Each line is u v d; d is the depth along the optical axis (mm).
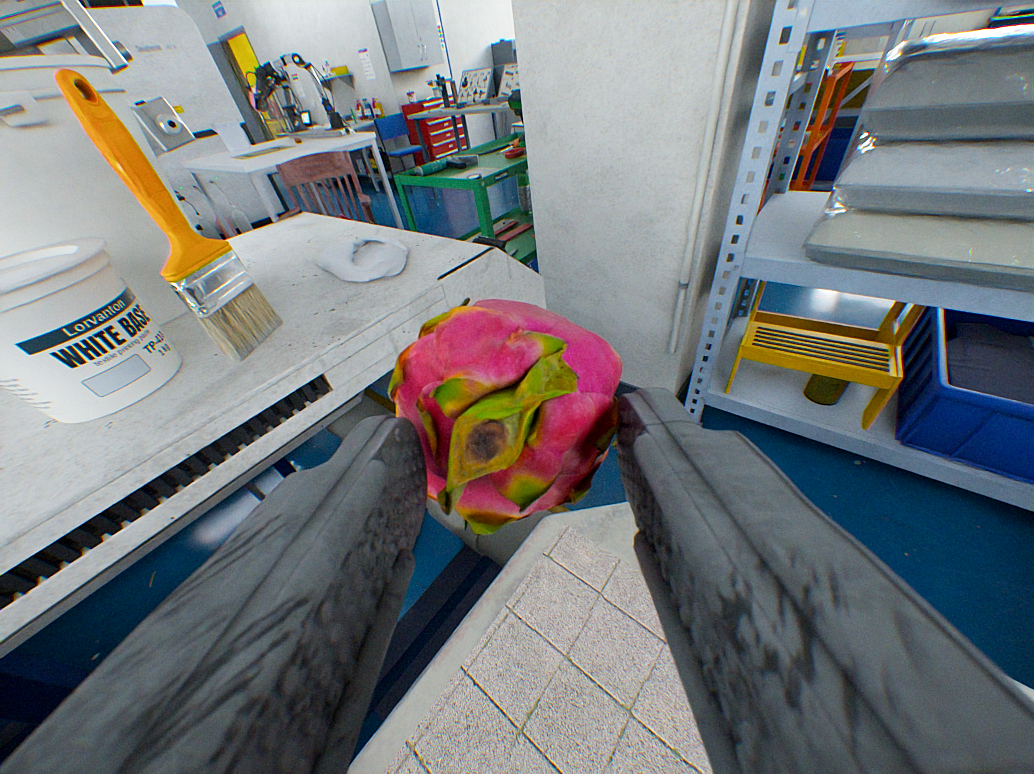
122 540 310
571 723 237
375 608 65
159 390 371
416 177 1431
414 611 546
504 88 3766
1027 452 913
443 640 910
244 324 393
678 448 60
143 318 361
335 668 52
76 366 317
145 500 315
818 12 688
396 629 531
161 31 2944
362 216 4473
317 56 5360
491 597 300
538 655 266
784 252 991
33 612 282
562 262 1386
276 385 364
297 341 408
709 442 59
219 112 3361
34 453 323
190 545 1380
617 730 232
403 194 1535
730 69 799
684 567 53
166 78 3050
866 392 1239
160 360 372
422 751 236
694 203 974
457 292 505
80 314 309
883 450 1089
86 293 312
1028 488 941
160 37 2951
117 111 413
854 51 5492
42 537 272
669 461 57
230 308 378
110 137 282
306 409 397
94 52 838
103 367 330
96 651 1141
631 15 848
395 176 1500
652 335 1327
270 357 390
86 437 330
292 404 401
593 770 220
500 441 65
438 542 1261
